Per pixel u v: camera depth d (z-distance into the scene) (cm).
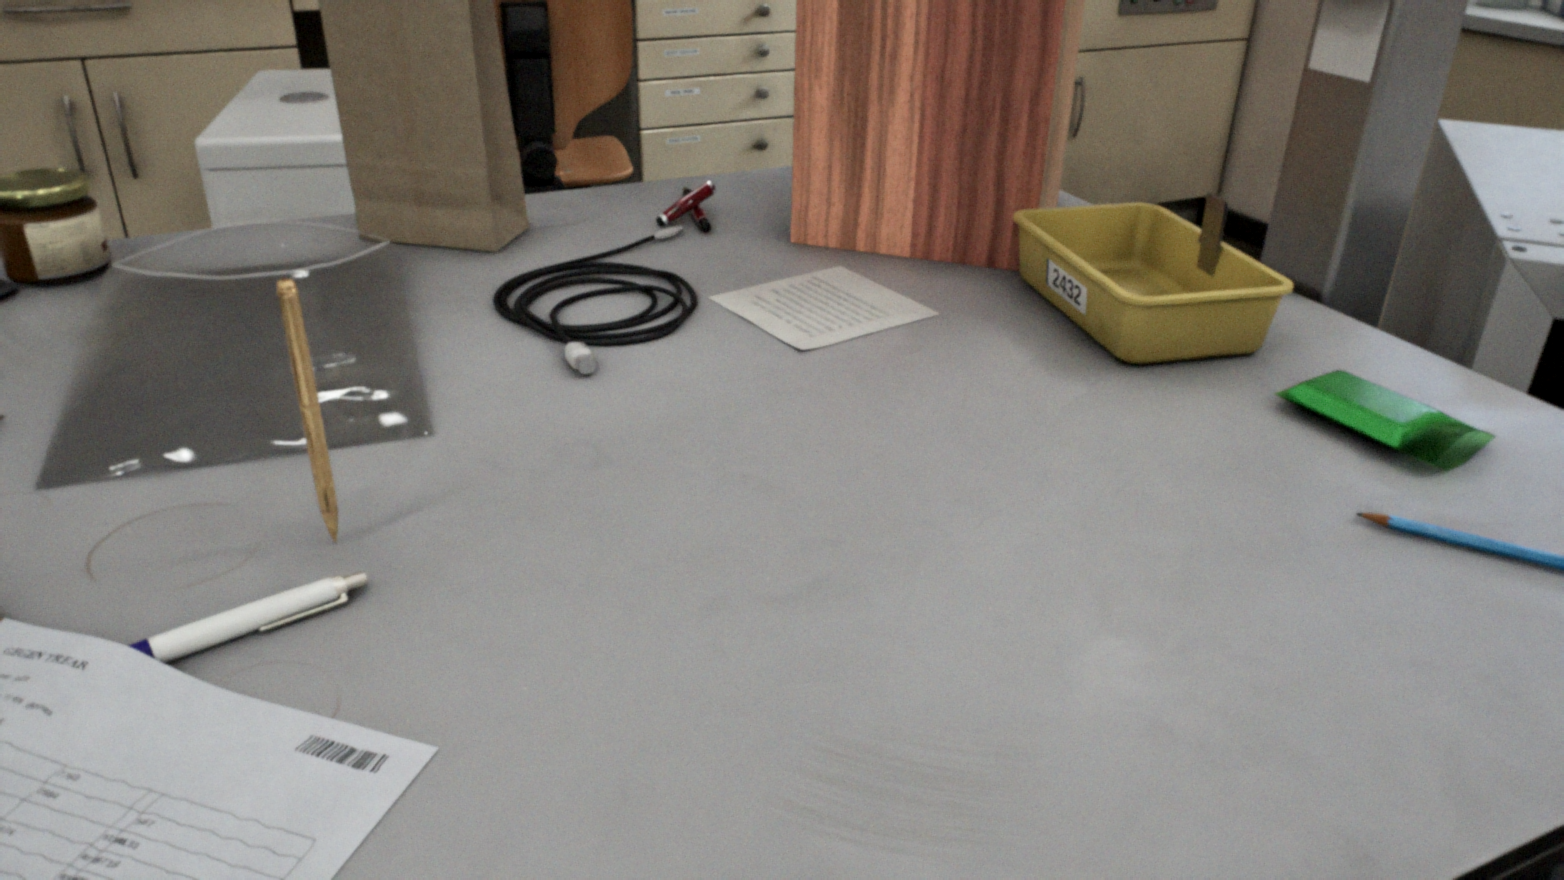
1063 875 40.1
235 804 42.0
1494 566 57.5
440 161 90.7
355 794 42.6
